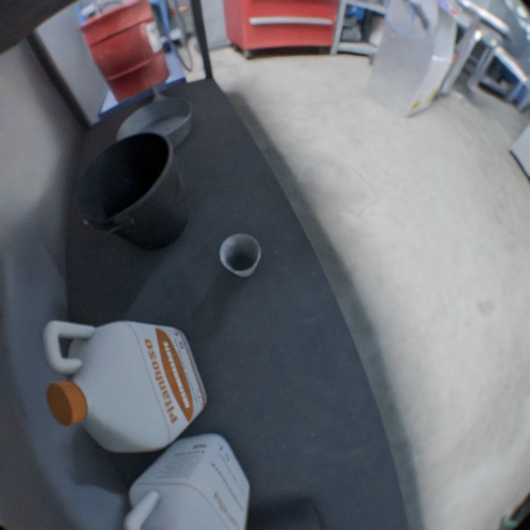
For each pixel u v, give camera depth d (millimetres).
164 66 774
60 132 523
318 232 679
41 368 286
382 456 308
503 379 448
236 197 516
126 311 432
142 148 393
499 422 376
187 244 480
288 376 387
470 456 354
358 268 638
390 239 666
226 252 413
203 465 224
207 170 548
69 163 591
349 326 583
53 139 481
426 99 861
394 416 481
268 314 427
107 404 157
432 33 393
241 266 459
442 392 485
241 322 423
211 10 910
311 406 364
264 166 546
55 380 311
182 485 167
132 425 165
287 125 851
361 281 624
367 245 661
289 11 758
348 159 781
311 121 862
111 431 150
